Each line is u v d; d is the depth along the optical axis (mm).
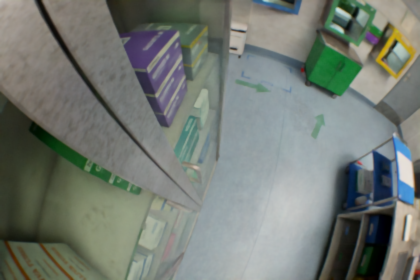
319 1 1022
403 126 1532
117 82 112
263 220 1386
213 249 1306
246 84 1949
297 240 1287
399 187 586
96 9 57
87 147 102
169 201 348
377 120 1784
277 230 1342
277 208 1419
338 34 1176
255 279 1172
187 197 580
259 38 1973
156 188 269
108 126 121
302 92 1918
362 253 727
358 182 1266
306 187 1475
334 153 1595
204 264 1253
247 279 1178
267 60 2145
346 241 1110
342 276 953
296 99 1870
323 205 1392
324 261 1146
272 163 1579
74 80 72
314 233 1294
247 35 1997
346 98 1919
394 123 1734
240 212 1423
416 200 809
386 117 1799
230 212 1426
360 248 759
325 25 1179
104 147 123
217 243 1326
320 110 1814
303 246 1257
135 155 178
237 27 1730
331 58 1347
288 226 1348
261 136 1686
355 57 1185
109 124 121
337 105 1857
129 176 176
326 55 1353
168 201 347
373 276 522
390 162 966
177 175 374
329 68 1483
